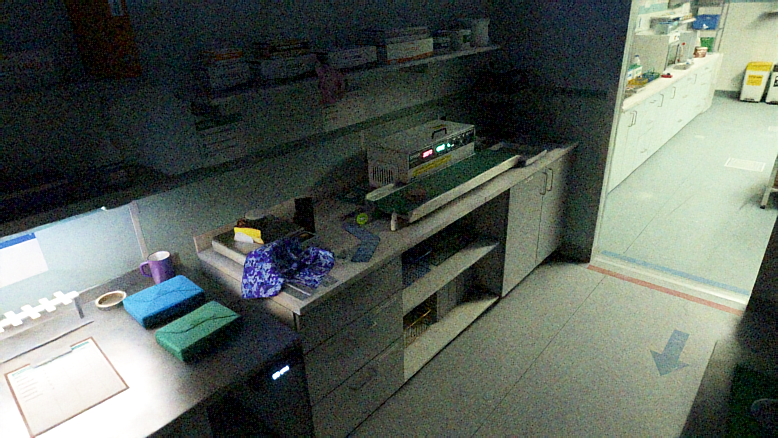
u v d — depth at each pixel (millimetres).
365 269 1843
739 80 8308
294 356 1435
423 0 2705
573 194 3445
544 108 3367
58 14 1460
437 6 2811
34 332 1507
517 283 3127
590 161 3285
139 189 1513
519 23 3276
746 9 7930
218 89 1726
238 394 2267
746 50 8110
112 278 1715
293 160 2288
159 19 1680
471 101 3352
